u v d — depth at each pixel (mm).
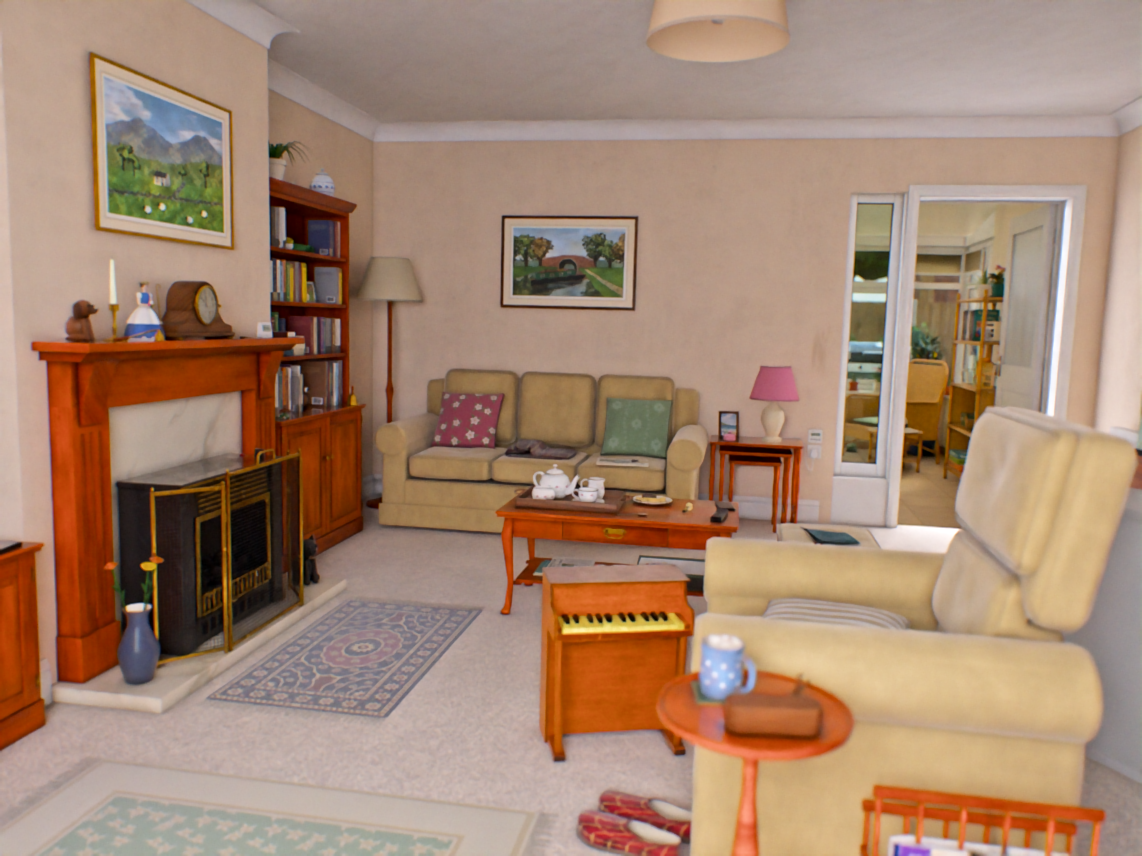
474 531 5327
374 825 2221
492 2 3626
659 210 5786
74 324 2773
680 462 4988
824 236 5626
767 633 1867
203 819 2227
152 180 3236
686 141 5710
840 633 1858
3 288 2664
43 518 2825
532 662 3320
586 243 5871
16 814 2232
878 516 5754
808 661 1816
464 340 6106
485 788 2422
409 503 5310
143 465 3264
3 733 2555
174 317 3278
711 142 5684
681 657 2624
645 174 5776
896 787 1690
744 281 5741
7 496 2740
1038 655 1780
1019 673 1754
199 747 2605
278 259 4839
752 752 1469
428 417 5782
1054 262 5586
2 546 2542
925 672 1777
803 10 3618
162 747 2599
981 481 2197
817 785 1885
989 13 3594
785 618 2206
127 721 2756
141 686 2893
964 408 7610
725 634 1870
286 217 4903
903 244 5550
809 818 1896
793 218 5647
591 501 3867
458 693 3028
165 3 3291
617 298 5875
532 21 3844
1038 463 1878
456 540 5100
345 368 5151
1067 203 5444
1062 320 5439
